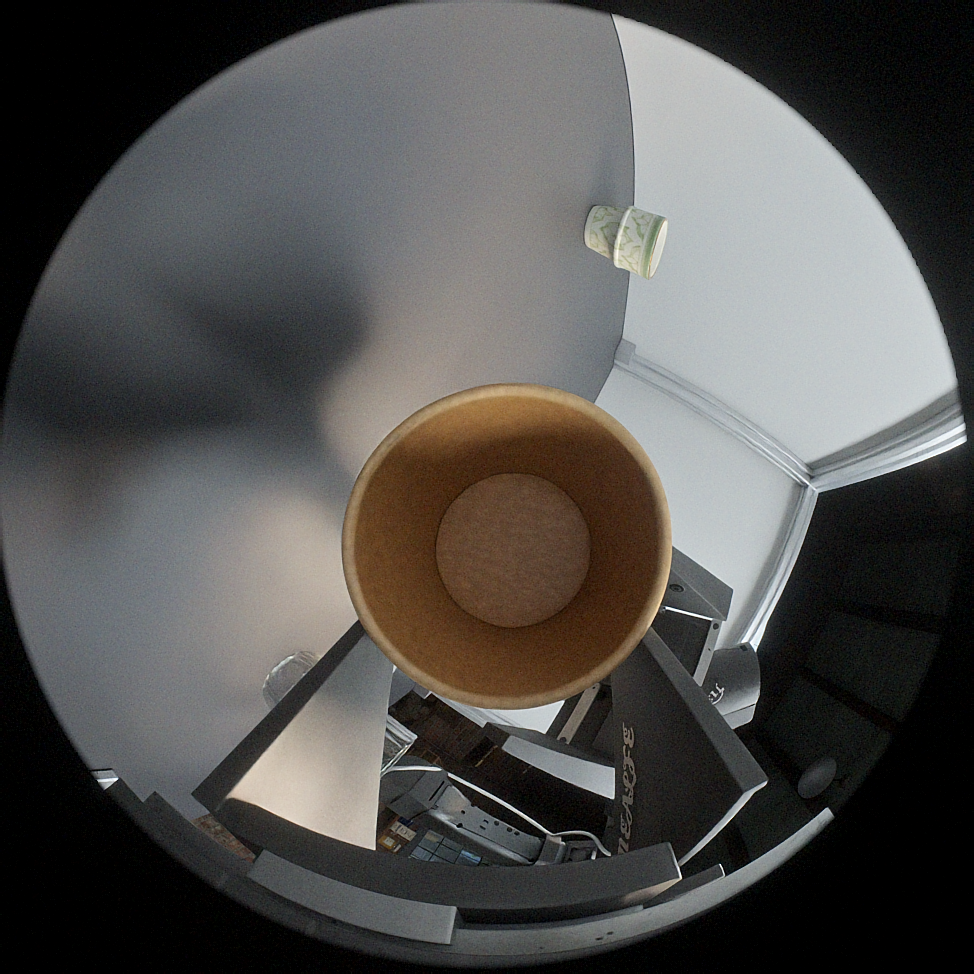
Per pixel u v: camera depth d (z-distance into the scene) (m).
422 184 0.101
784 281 0.245
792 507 0.560
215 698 0.132
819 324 0.246
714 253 0.300
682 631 0.154
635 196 0.294
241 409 0.097
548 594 0.114
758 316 0.339
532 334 0.273
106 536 0.058
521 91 0.085
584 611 0.096
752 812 0.821
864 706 0.532
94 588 0.053
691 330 0.487
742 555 0.589
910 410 0.153
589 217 0.231
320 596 0.198
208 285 0.062
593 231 0.236
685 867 0.782
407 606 0.088
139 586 0.075
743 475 0.614
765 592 0.535
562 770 0.092
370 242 0.103
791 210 0.143
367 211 0.092
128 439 0.060
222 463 0.099
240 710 0.158
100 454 0.050
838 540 1.636
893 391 0.176
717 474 0.634
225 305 0.072
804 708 1.207
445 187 0.110
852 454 0.360
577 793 1.922
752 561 0.579
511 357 0.263
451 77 0.060
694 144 0.158
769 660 1.733
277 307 0.089
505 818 1.694
